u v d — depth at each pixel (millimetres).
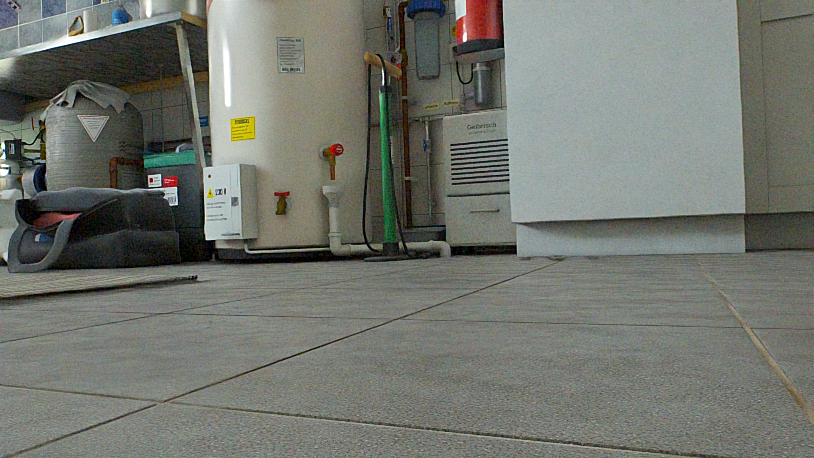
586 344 432
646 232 1671
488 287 901
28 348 502
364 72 2216
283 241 1981
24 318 714
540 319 558
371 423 273
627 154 1625
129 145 2692
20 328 628
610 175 1642
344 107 2084
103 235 2072
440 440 244
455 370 366
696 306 605
